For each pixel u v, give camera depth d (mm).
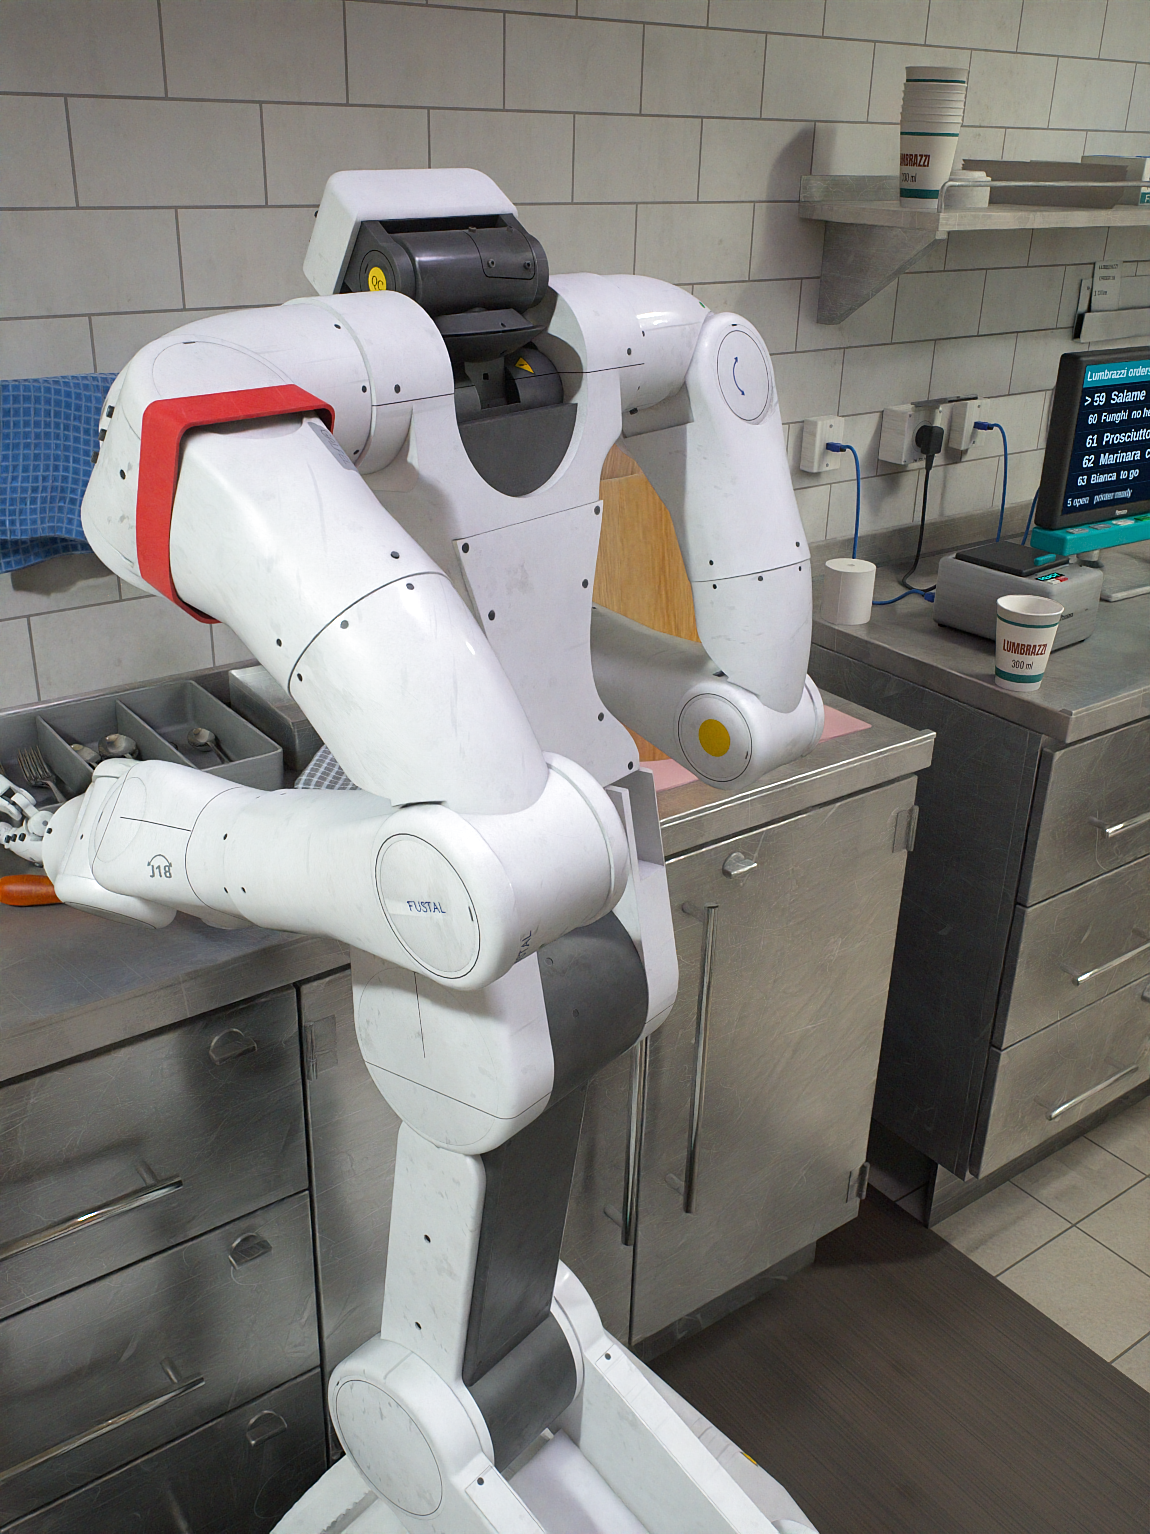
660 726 1135
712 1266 1865
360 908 684
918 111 1913
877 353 2241
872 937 1823
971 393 2409
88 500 722
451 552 859
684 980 1625
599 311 931
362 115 1612
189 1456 1418
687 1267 1831
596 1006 1003
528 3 1686
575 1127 1128
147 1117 1246
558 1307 1252
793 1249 1972
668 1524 1254
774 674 1071
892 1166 2372
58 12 1394
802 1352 2005
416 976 964
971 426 2393
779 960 1721
